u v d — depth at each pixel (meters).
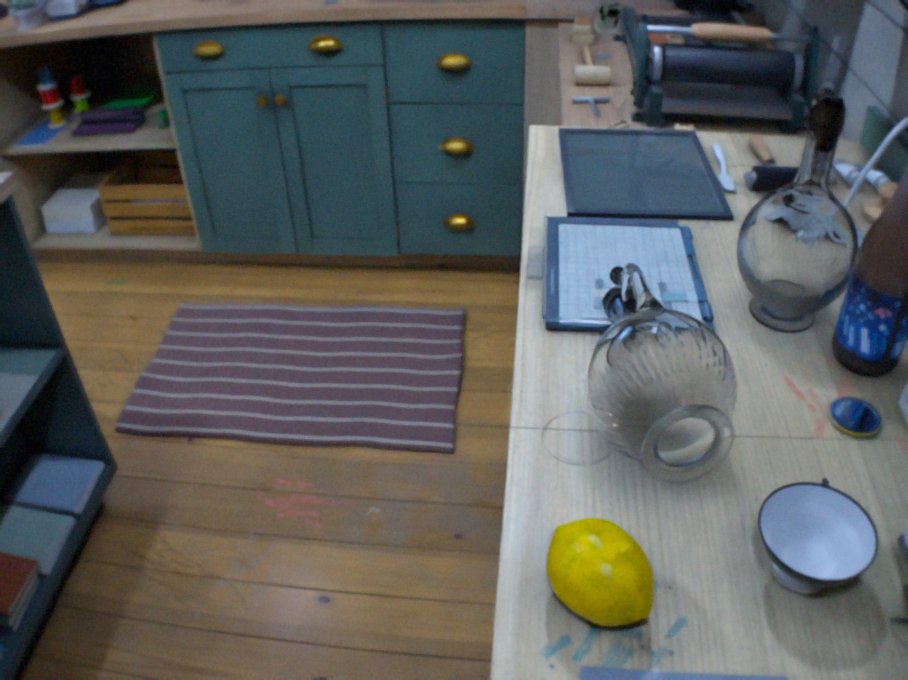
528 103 2.202
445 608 1.627
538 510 0.693
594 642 0.585
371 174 2.410
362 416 2.092
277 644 1.565
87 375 2.279
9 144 2.550
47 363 1.553
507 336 2.357
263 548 1.765
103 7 2.334
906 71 1.133
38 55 2.676
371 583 1.684
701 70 1.382
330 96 2.266
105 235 2.757
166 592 1.668
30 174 2.707
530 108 2.210
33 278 1.491
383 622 1.604
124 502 1.880
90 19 2.220
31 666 1.504
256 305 2.515
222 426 2.075
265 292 2.591
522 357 0.862
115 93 2.852
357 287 2.593
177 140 2.397
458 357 2.259
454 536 1.780
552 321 0.889
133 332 2.444
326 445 2.017
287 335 2.389
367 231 2.538
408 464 1.962
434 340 2.340
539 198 1.148
